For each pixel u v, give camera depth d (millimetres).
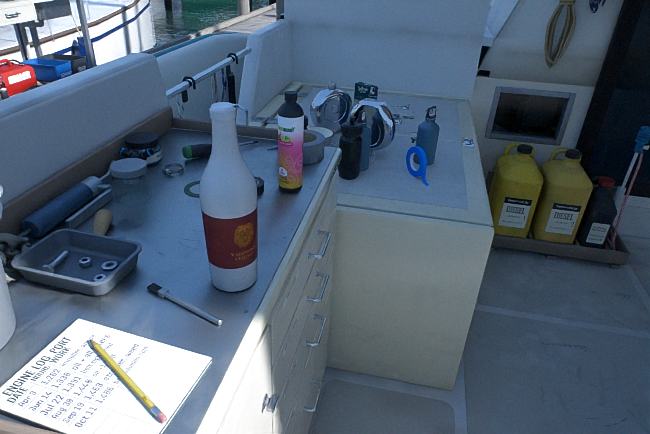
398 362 1631
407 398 1620
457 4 2261
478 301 2075
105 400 549
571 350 1842
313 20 2435
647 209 2505
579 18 2201
